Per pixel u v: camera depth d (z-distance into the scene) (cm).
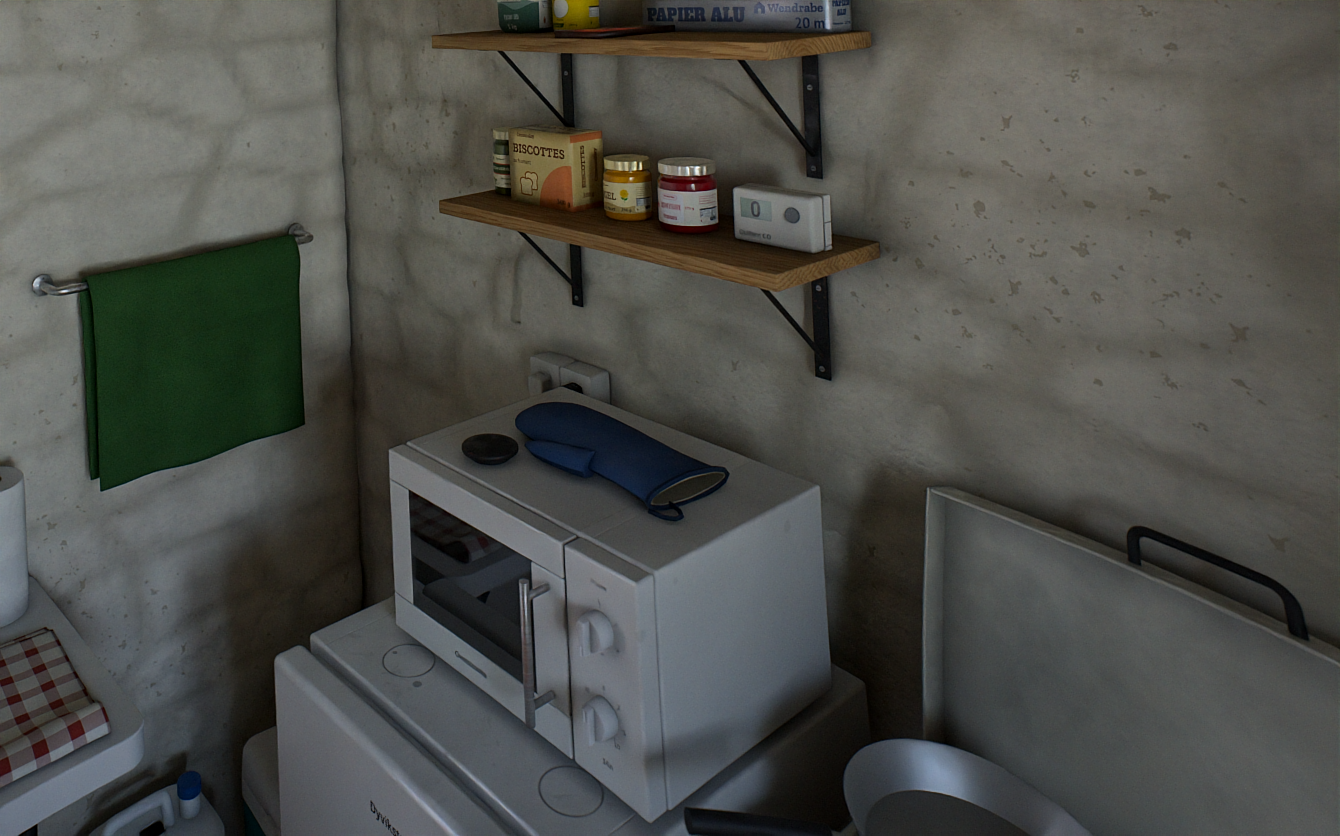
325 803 145.1
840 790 140.4
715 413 167.8
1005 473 134.3
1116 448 125.3
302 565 239.1
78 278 211.3
